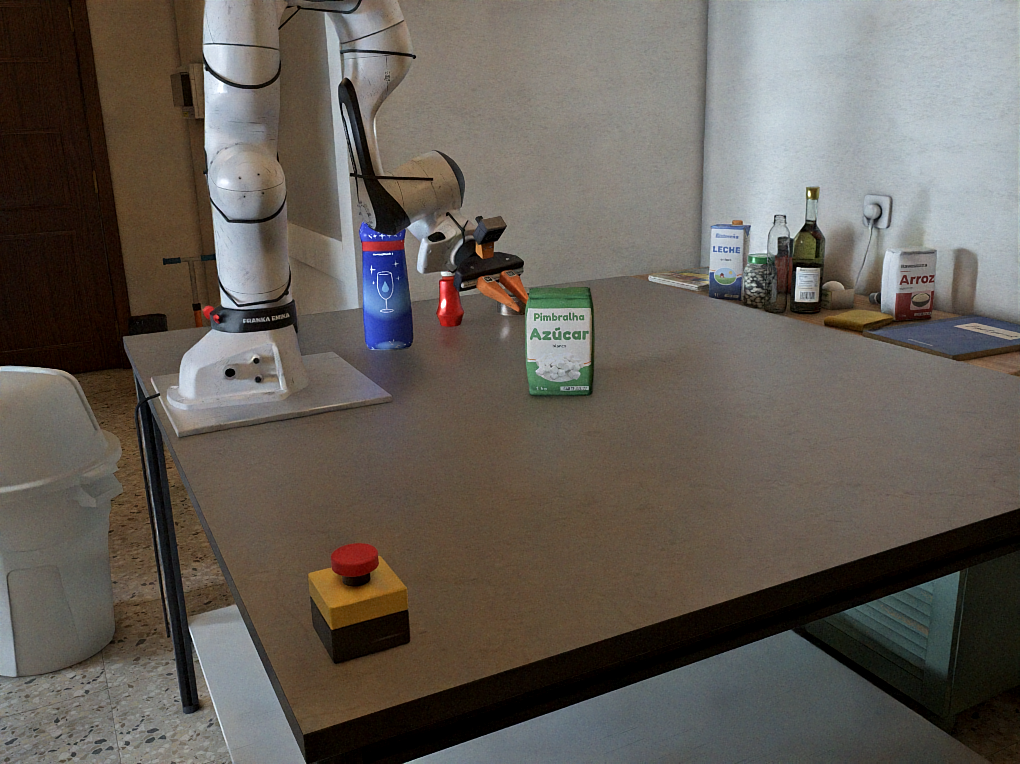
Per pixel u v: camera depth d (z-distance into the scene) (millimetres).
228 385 1446
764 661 1918
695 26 2840
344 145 2538
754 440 1255
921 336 1966
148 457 1988
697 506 1055
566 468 1176
